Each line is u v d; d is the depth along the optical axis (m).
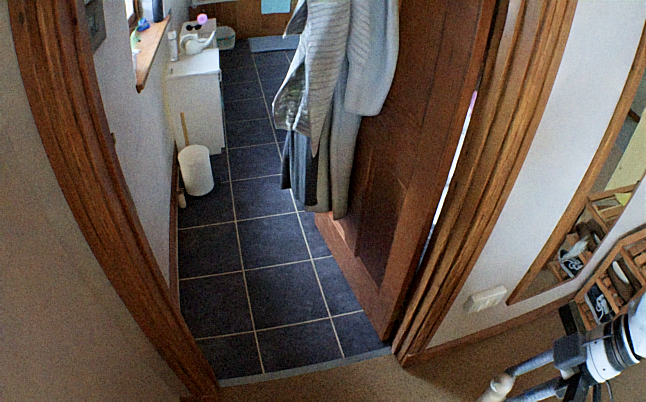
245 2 3.797
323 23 0.863
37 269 0.485
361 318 1.698
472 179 0.885
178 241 1.927
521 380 1.473
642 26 0.603
